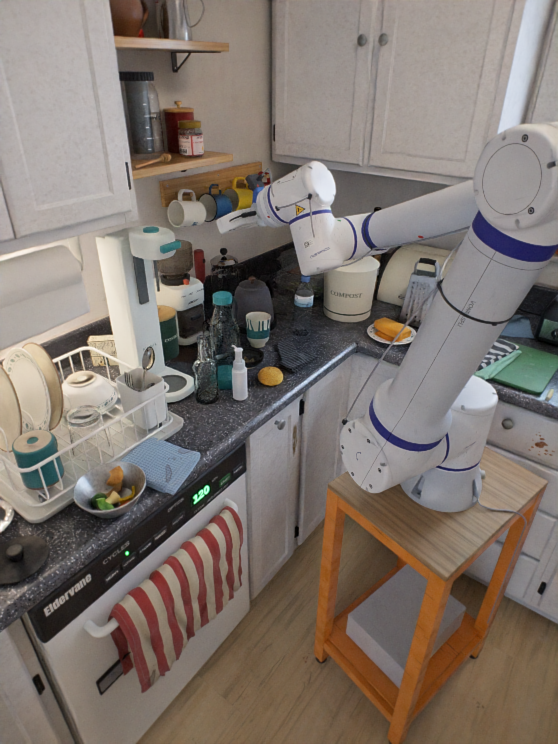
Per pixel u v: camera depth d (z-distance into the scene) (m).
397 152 1.624
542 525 1.537
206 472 1.183
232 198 1.812
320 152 1.782
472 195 0.851
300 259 1.125
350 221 1.137
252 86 1.761
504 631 1.750
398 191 1.997
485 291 0.703
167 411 1.200
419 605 1.559
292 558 2.002
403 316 1.743
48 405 1.075
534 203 0.582
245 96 1.750
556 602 1.624
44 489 1.056
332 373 1.617
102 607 1.037
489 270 0.683
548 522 1.520
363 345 1.636
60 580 0.897
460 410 1.053
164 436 1.192
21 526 0.977
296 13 1.634
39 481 1.013
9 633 0.880
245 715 1.516
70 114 0.965
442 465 1.136
